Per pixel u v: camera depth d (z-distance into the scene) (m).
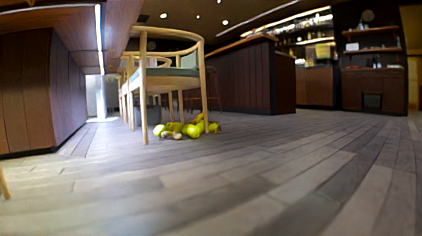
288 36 3.997
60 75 0.865
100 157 0.712
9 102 0.545
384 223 0.234
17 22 0.430
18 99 0.576
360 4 2.394
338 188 0.402
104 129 1.528
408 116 2.151
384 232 0.212
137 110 1.610
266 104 2.269
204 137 1.097
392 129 1.119
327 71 2.937
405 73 2.054
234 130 1.304
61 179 0.463
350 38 2.801
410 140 0.755
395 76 2.010
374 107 2.464
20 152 0.636
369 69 2.374
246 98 2.566
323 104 3.120
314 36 3.264
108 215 0.321
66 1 0.444
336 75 2.997
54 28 0.640
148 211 0.351
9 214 0.227
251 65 2.386
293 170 0.550
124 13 0.703
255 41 2.209
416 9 1.859
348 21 2.728
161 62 5.616
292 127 1.362
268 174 0.534
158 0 3.021
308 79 3.308
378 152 0.632
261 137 1.054
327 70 2.933
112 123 1.984
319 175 0.494
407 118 1.864
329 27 3.093
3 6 0.281
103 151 0.807
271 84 2.197
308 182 0.458
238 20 4.288
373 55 2.452
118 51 1.315
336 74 2.994
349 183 0.418
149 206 0.371
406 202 0.268
